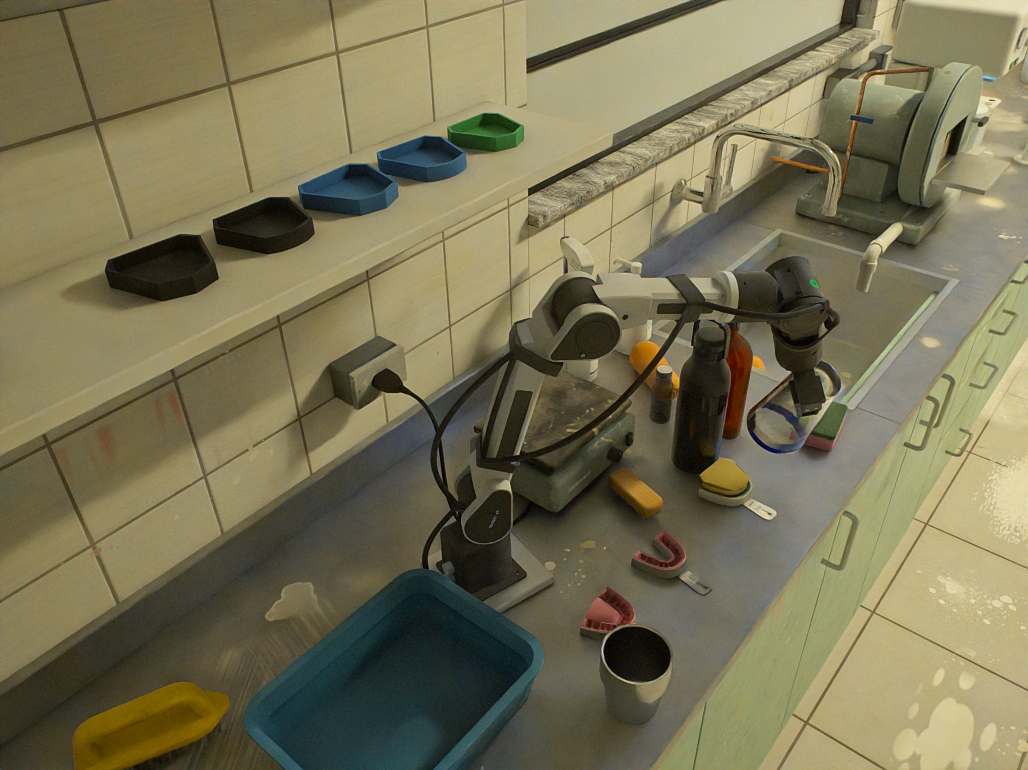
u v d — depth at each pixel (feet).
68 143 2.627
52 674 3.224
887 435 4.532
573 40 4.808
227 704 3.164
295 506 3.936
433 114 3.794
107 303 2.535
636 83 5.472
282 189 3.206
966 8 6.526
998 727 6.291
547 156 3.430
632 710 3.109
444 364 4.526
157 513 3.408
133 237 2.903
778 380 4.945
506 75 4.077
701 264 6.119
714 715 3.990
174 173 2.935
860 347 6.527
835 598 5.619
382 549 3.934
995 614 7.121
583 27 4.836
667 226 5.949
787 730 6.302
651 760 3.076
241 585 3.774
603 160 5.234
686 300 3.020
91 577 3.274
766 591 3.694
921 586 7.377
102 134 2.697
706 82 6.186
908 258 6.136
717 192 5.665
